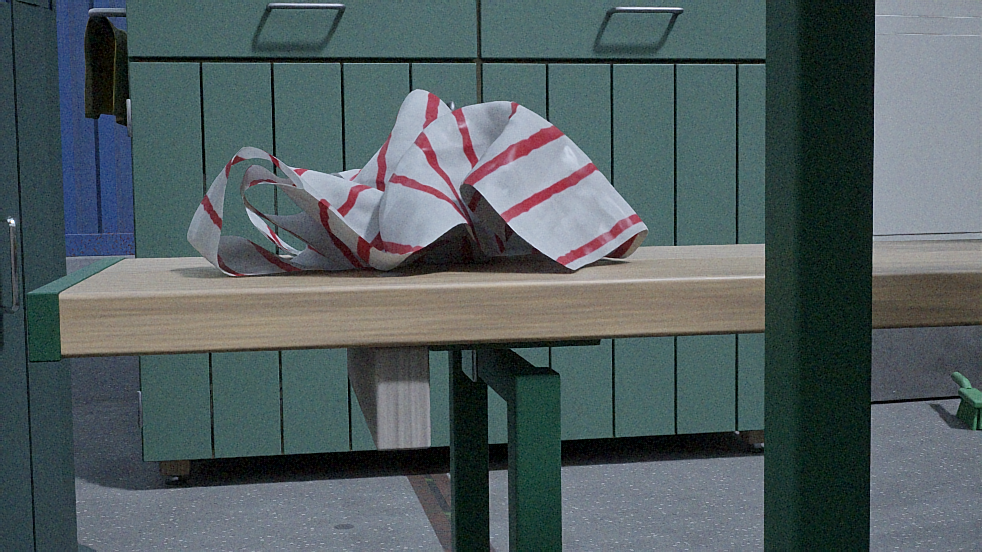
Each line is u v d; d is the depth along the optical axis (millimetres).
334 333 552
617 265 654
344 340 553
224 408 2112
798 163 320
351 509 1985
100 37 2398
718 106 2229
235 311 544
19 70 1405
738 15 2222
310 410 2139
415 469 2254
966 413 2597
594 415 2231
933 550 1728
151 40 2046
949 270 601
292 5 2043
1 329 1391
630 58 2194
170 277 613
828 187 322
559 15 2165
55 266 1481
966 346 2871
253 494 2089
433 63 2132
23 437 1420
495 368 670
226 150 2081
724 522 1882
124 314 537
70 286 563
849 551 331
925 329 2839
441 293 559
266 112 2088
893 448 2372
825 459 328
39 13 1442
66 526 1507
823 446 327
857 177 323
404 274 603
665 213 2226
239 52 2073
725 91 2229
